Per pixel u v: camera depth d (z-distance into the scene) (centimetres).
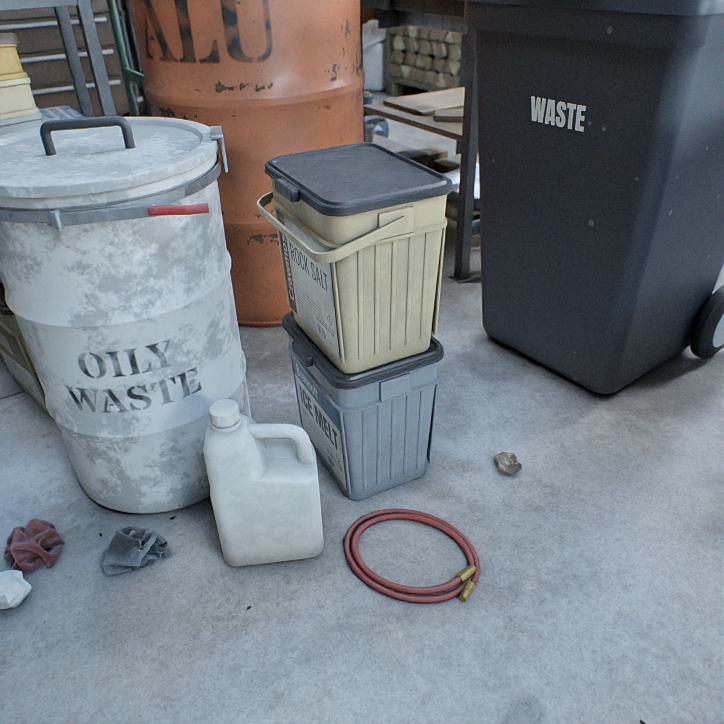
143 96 412.4
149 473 116.0
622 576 108.1
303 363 114.0
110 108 157.5
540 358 157.5
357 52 161.8
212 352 112.1
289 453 107.7
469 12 128.2
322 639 99.8
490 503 122.7
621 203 120.9
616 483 126.3
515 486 126.3
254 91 147.2
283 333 177.9
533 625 100.9
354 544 113.5
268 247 168.5
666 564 109.9
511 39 125.0
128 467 114.8
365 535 117.0
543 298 147.8
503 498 123.7
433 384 115.3
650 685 92.4
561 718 88.9
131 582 109.7
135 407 107.6
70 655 98.7
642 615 101.9
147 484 117.3
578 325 142.7
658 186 115.3
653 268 128.6
